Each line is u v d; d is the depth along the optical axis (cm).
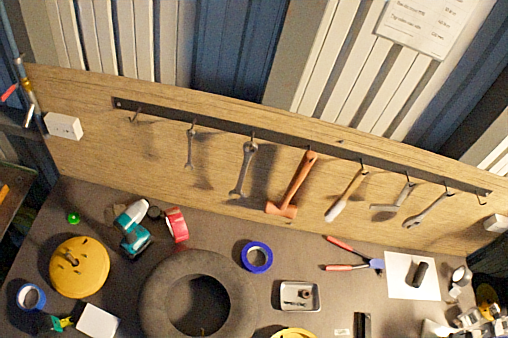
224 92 82.7
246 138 79.0
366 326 89.9
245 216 111.3
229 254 102.7
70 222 96.0
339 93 77.2
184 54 74.2
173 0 62.4
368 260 110.6
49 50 71.7
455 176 77.8
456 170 75.8
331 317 93.5
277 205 96.2
